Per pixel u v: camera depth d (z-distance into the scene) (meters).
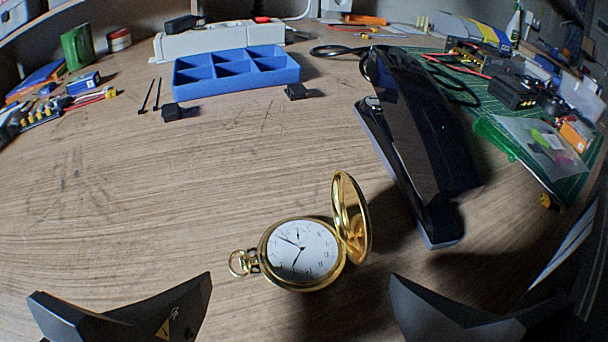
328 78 0.351
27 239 0.125
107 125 0.248
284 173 0.209
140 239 0.152
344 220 0.158
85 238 0.143
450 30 0.724
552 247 0.154
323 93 0.315
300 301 0.134
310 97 0.305
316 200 0.190
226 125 0.254
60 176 0.183
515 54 0.830
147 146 0.224
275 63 0.356
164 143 0.228
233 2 0.596
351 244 0.150
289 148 0.232
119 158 0.209
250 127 0.253
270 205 0.184
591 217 0.251
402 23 0.774
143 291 0.125
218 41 0.401
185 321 0.084
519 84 0.351
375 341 0.116
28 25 0.246
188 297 0.089
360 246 0.138
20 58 0.374
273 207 0.183
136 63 0.394
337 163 0.221
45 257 0.121
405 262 0.154
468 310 0.068
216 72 0.330
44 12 0.339
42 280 0.107
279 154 0.226
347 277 0.146
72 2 0.285
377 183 0.206
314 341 0.117
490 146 0.260
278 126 0.257
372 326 0.123
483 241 0.165
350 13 0.728
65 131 0.237
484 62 0.418
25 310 0.082
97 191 0.177
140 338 0.057
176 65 0.332
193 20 0.395
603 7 1.020
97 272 0.127
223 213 0.176
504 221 0.179
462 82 0.380
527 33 1.043
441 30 0.759
